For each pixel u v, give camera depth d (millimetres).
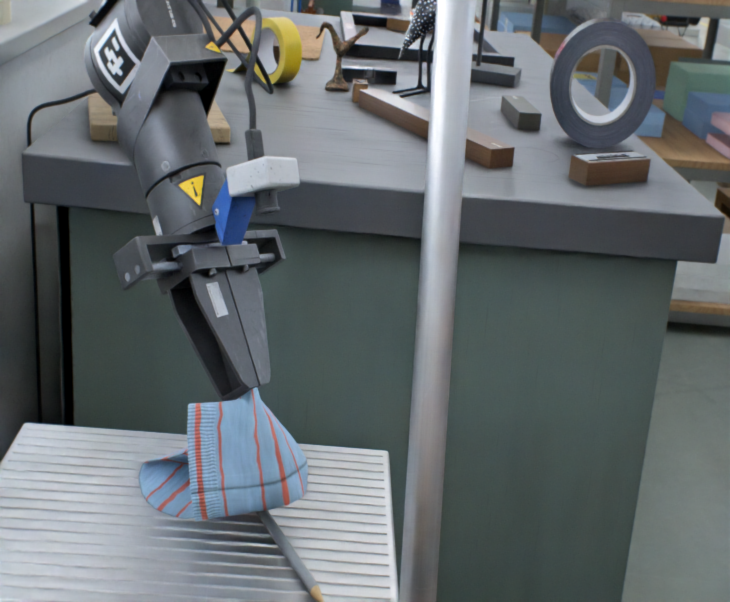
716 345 3273
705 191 4997
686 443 2665
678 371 3067
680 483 2480
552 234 1023
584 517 1157
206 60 665
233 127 1173
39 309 1305
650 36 4507
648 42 4338
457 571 1179
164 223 658
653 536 2264
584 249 1028
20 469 733
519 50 1919
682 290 3321
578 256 1062
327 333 1087
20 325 1229
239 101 1301
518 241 1025
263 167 621
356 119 1271
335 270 1066
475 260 1063
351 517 716
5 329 1174
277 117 1240
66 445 767
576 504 1152
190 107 670
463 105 583
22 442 766
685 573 2153
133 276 613
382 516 720
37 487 715
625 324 1085
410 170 1073
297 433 1124
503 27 5092
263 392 1109
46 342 1346
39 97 1258
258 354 668
